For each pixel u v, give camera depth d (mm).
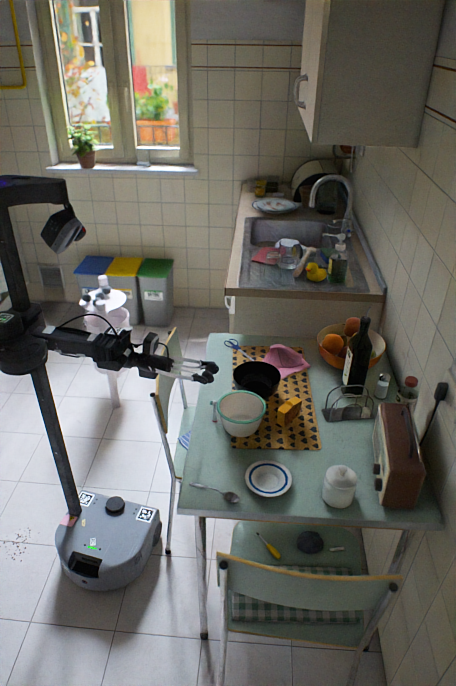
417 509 1174
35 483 2170
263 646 1601
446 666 1076
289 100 2709
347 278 1893
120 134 2971
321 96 1443
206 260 3301
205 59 2626
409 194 1556
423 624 1236
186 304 3505
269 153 2880
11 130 2913
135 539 1760
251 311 1867
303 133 2802
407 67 1370
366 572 1825
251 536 1449
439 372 1239
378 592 999
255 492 1196
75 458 2299
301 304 1833
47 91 2876
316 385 1576
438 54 1343
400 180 1664
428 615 1207
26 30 2609
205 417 1446
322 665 1551
